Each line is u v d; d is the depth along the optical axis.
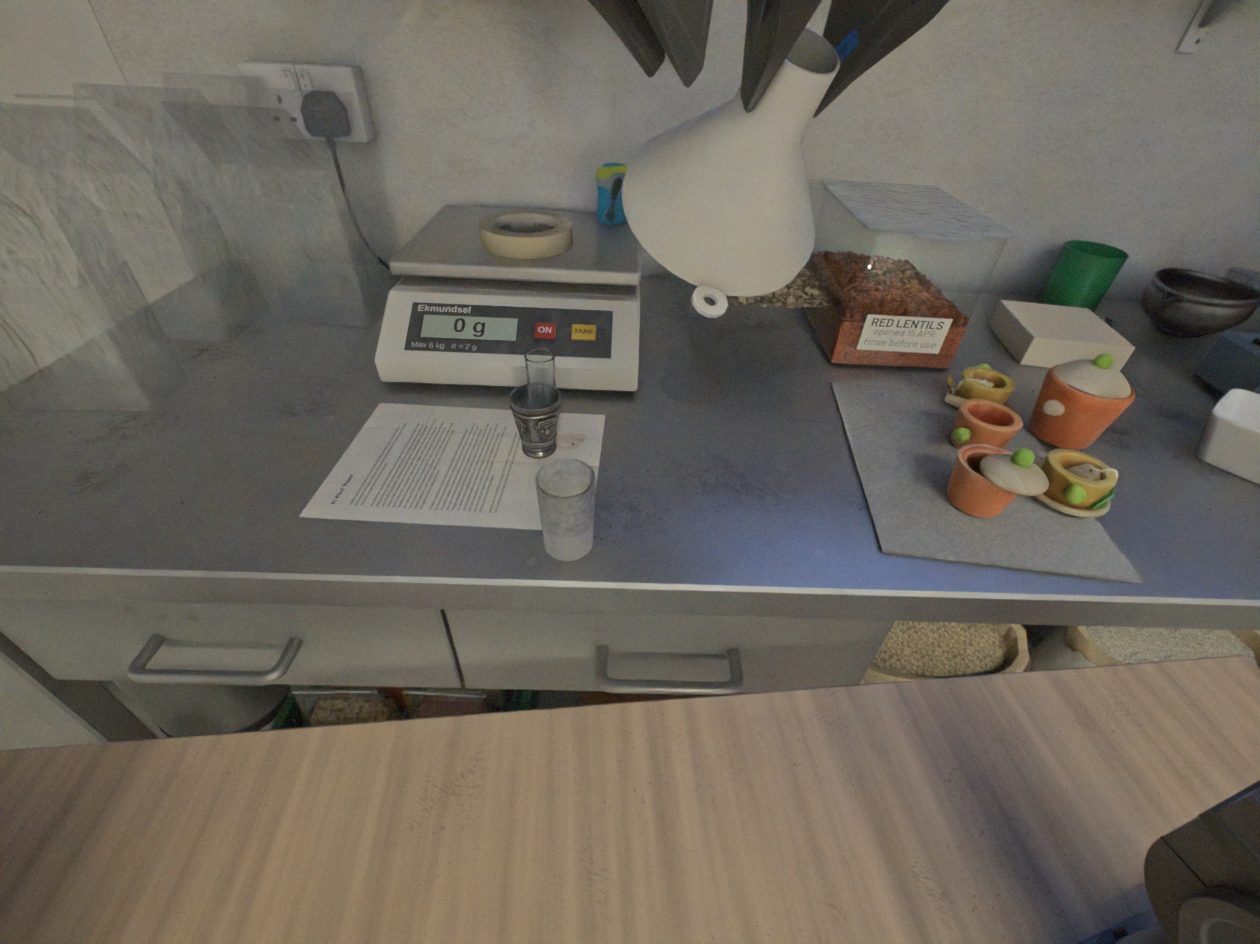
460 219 0.732
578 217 0.764
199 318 0.711
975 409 0.560
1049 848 0.269
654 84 0.754
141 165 0.814
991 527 0.473
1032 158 0.812
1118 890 0.257
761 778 0.287
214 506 0.454
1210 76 0.750
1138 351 0.767
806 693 0.325
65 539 0.420
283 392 0.588
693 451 0.542
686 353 0.700
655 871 0.254
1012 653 0.831
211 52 0.730
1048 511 0.493
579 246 0.670
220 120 0.779
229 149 0.801
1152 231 0.878
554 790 0.278
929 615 0.435
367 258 0.900
